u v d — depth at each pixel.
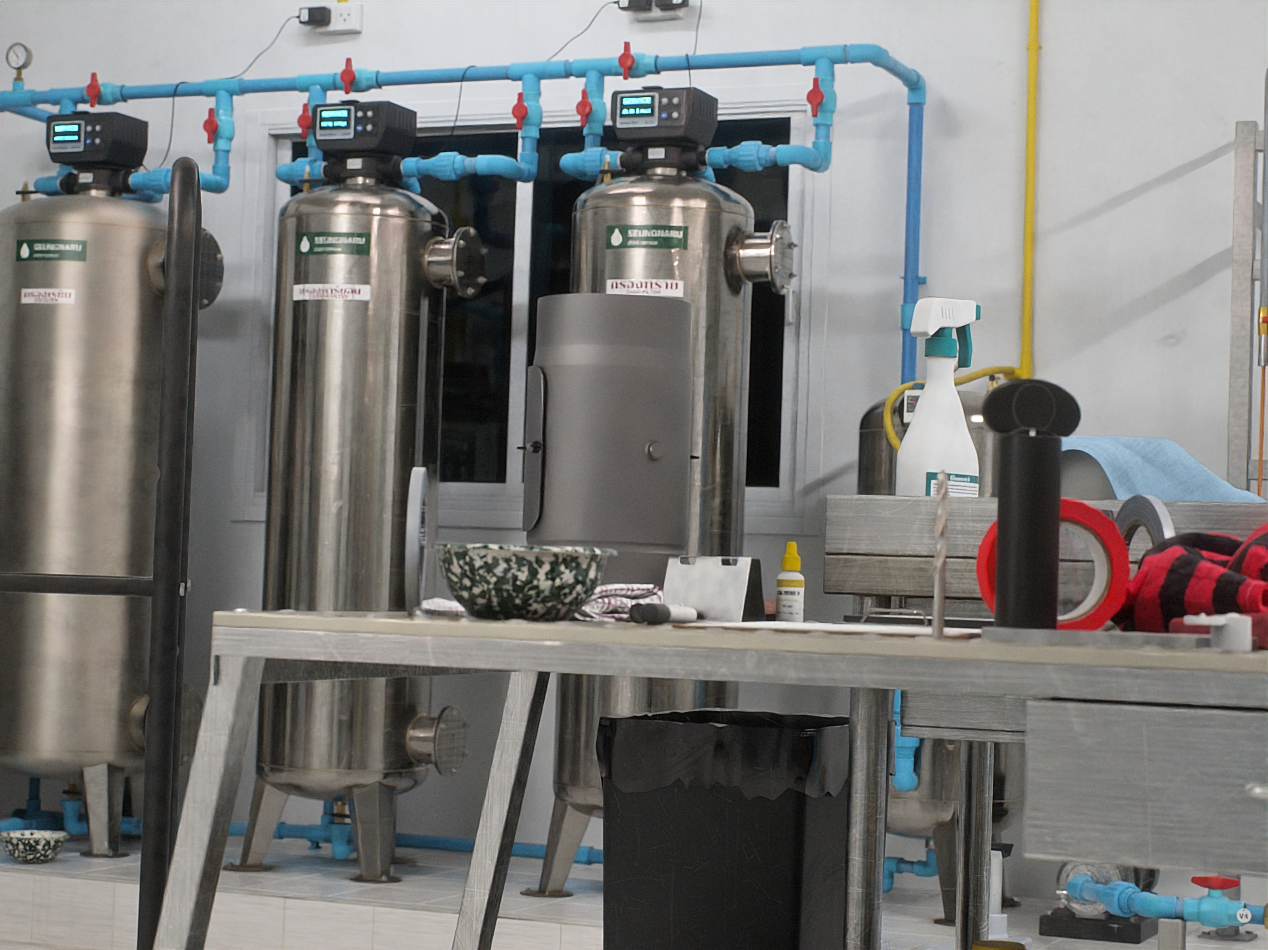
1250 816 1.709
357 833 5.436
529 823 6.008
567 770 5.238
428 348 5.557
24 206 5.816
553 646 1.923
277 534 5.515
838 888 2.647
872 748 2.505
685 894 2.581
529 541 2.390
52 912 5.339
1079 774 1.757
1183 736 1.730
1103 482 2.440
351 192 5.501
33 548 5.736
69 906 5.323
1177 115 5.484
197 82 6.023
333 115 5.604
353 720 5.434
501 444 6.147
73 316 5.751
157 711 2.649
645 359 2.350
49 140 5.964
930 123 5.704
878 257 5.737
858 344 5.745
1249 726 1.713
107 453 5.758
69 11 6.653
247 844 5.544
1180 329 5.458
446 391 6.213
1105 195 5.538
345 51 6.316
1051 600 1.905
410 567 2.094
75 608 5.727
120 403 5.774
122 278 5.782
